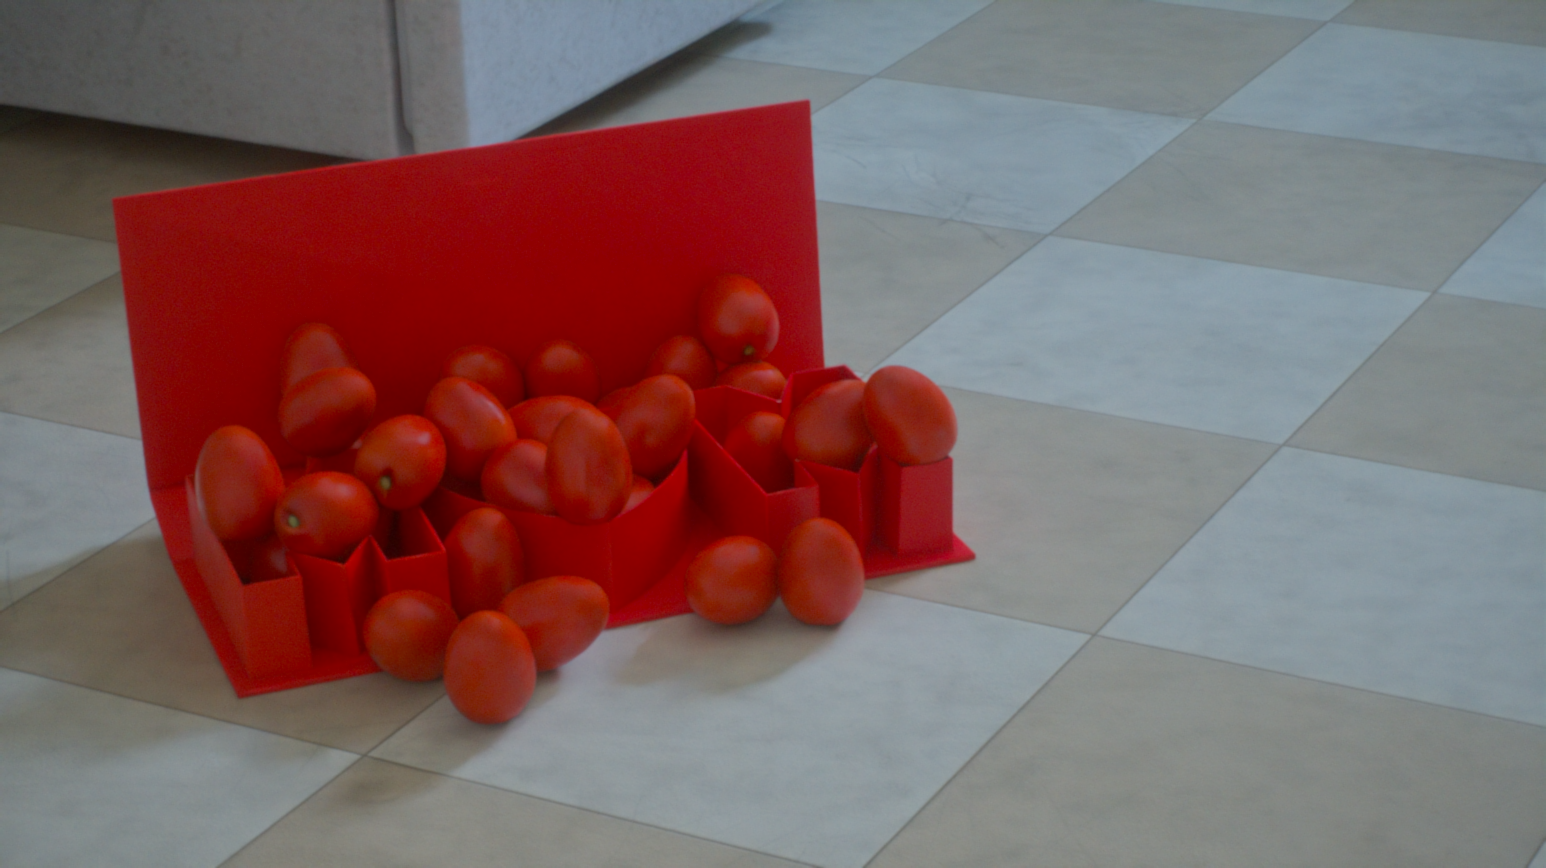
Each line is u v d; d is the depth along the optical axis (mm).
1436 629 2006
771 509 2058
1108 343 2424
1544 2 3144
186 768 1898
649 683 1974
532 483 2039
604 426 2004
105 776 1893
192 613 2075
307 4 2694
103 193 2782
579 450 1996
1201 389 2343
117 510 2215
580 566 2041
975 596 2063
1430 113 2865
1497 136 2806
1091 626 2023
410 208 2183
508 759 1896
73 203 2762
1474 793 1830
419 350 2213
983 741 1899
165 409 2166
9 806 1866
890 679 1969
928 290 2529
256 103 2755
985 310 2489
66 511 2216
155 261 2137
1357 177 2726
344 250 2176
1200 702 1932
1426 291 2496
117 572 2131
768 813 1833
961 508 2179
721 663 1994
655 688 1968
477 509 2027
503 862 1795
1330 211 2656
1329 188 2704
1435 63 2988
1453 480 2195
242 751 1914
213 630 2044
